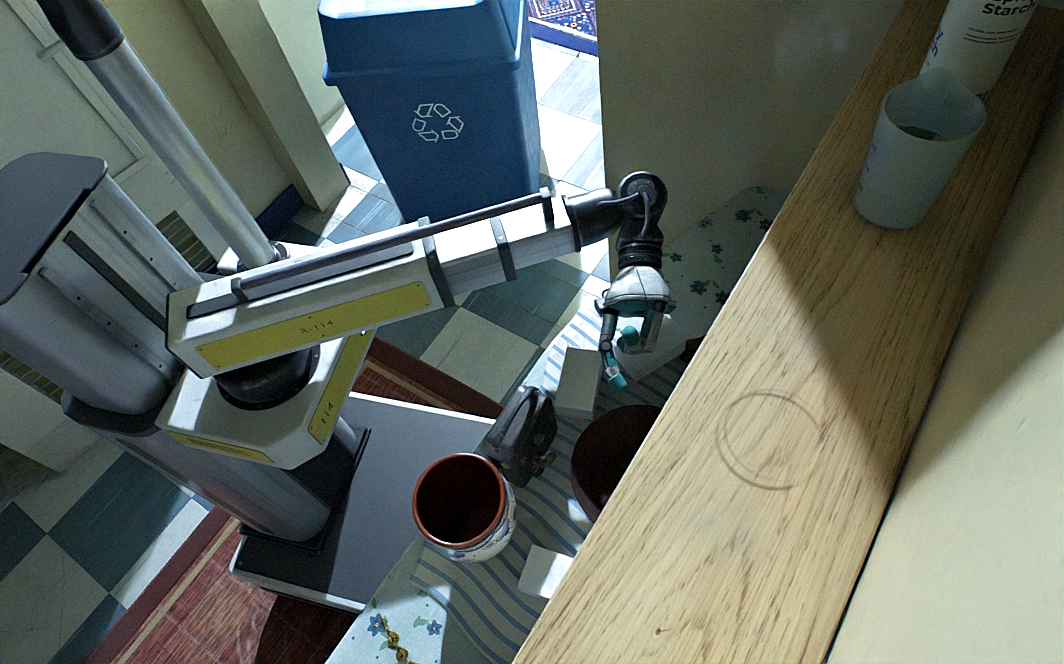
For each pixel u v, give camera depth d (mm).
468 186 2123
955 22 507
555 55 2790
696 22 1008
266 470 1316
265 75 2055
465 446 1649
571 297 2147
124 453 2066
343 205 2498
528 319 2125
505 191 2136
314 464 1484
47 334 863
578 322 1051
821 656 388
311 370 1022
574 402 947
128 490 1998
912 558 312
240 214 1037
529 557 844
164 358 1039
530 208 950
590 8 2921
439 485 841
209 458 1170
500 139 1946
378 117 1893
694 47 1044
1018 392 274
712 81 1073
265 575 1548
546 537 884
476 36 1671
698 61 1059
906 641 261
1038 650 159
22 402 1838
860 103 610
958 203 539
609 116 1264
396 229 941
